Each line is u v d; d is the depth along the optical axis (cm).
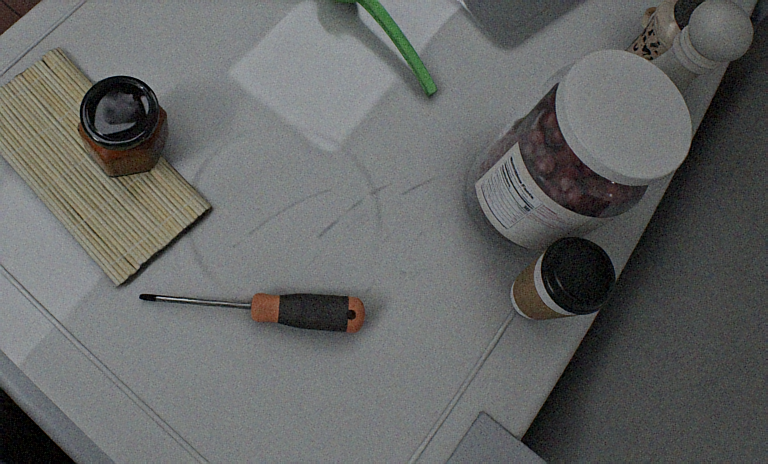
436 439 56.8
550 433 72.5
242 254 62.6
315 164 66.5
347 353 59.5
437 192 65.9
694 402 50.9
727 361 50.4
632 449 54.7
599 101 47.6
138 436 55.8
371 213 64.8
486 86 71.0
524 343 60.5
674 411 52.8
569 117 47.0
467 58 72.3
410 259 63.1
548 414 76.8
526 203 54.8
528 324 61.2
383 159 67.0
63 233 62.5
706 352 54.4
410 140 68.0
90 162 64.6
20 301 59.8
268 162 66.3
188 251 62.4
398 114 69.1
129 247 61.2
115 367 58.0
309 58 71.2
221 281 61.5
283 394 57.8
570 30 74.6
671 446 49.6
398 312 61.1
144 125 58.5
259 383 58.1
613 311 80.8
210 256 62.3
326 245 63.3
